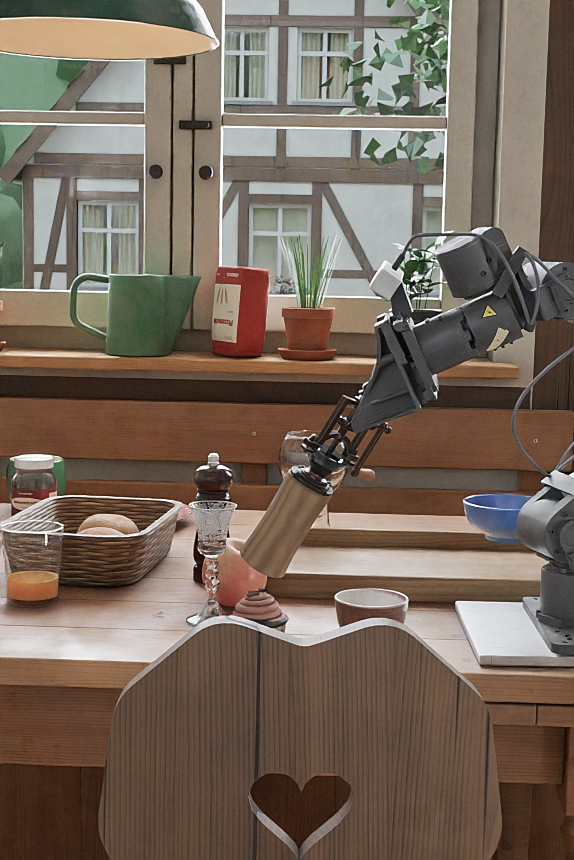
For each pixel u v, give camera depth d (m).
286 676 1.080
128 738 1.084
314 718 1.085
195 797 1.092
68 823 2.275
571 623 1.482
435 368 1.433
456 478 2.595
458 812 1.098
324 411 2.545
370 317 2.621
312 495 1.467
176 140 2.595
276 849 1.099
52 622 1.540
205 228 2.614
